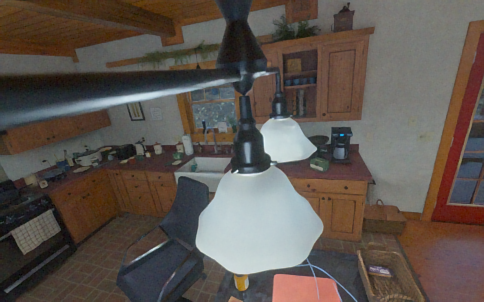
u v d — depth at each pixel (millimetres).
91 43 3003
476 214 2391
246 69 254
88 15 1578
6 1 1192
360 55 1880
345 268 1093
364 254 1059
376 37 2057
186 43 2627
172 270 1779
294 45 2015
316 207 2266
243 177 312
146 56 2816
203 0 2074
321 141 2330
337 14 1881
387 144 2388
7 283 2065
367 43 1848
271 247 285
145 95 111
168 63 2798
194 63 2669
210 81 180
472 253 2098
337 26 1919
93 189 2918
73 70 3231
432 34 1930
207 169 3068
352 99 2030
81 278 2336
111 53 2996
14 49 2577
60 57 3061
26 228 2150
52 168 2960
